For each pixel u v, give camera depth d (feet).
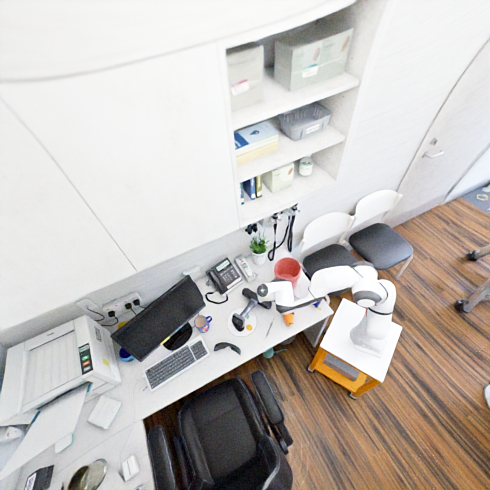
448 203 10.630
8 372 4.739
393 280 8.932
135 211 3.123
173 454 6.705
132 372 5.557
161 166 2.869
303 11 2.490
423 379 7.258
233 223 4.057
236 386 5.790
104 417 4.942
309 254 8.539
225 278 6.364
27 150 2.249
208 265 6.458
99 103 2.227
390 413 6.878
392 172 7.252
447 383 7.192
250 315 6.052
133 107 2.357
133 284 5.716
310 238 7.234
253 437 5.292
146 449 4.813
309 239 7.231
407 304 8.439
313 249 8.413
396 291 8.707
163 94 2.391
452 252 9.379
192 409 5.642
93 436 4.994
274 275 6.604
